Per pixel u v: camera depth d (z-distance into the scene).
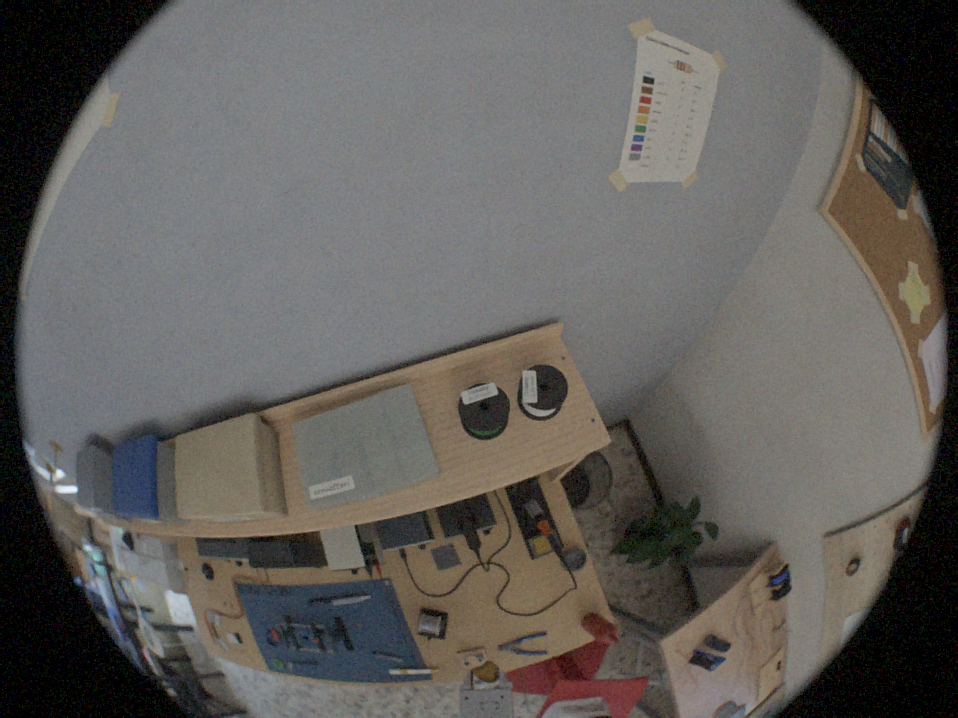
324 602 0.565
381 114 0.199
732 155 0.309
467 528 0.606
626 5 0.129
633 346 0.761
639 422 1.429
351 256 0.309
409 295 0.386
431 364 0.478
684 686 0.339
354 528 0.576
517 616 0.580
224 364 0.351
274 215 0.234
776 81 0.166
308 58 0.132
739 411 0.768
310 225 0.260
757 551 0.632
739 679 0.255
